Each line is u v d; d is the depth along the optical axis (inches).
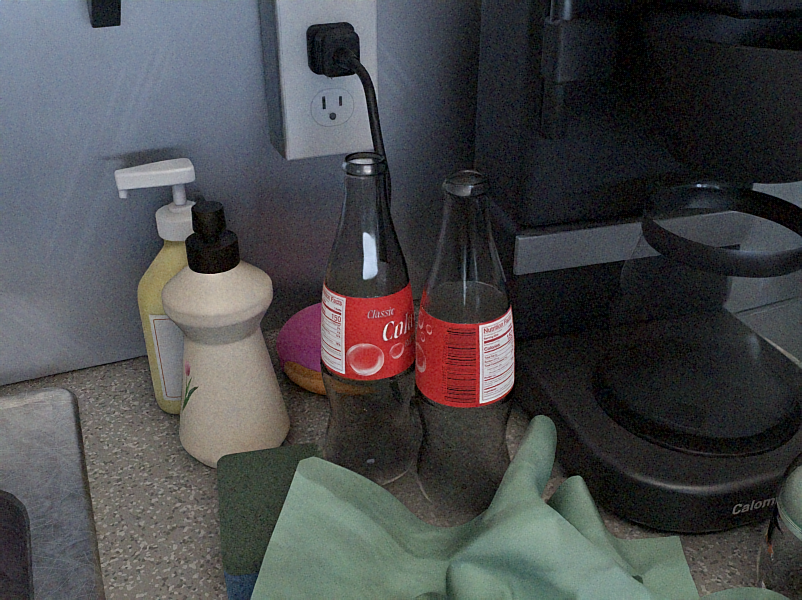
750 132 16.31
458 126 26.87
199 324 19.21
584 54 19.01
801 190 35.07
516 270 22.41
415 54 25.16
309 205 26.08
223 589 18.19
